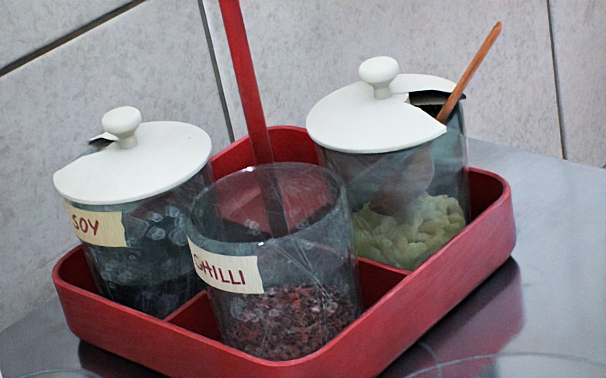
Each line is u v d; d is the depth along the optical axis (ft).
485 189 2.048
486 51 1.818
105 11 2.198
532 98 3.165
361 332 1.766
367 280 1.918
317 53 2.589
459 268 1.907
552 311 1.902
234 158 2.273
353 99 1.926
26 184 2.159
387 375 1.843
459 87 1.856
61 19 2.138
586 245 2.030
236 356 1.747
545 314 1.899
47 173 2.184
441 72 2.887
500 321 1.903
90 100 2.216
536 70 3.152
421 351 1.876
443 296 1.891
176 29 2.319
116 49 2.233
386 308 1.796
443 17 2.851
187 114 2.380
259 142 1.922
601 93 3.383
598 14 3.293
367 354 1.785
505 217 1.970
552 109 3.238
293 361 1.707
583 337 1.837
